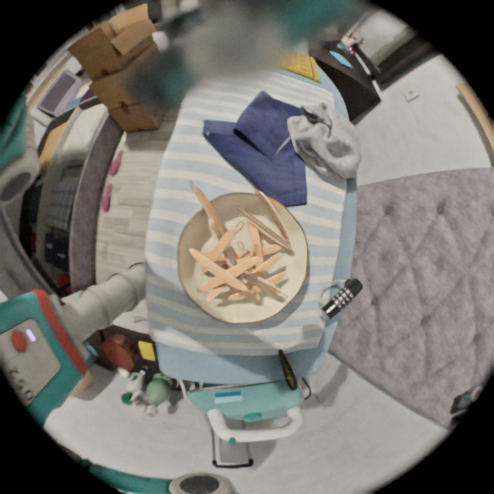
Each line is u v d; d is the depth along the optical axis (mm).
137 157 948
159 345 232
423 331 202
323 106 228
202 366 247
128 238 990
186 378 243
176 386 596
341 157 229
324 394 623
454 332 102
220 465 182
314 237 260
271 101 214
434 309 190
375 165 582
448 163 176
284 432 160
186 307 235
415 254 280
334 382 601
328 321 281
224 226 216
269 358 266
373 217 434
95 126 620
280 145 235
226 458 245
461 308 104
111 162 902
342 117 219
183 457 200
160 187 214
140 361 562
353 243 277
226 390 263
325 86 248
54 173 596
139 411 375
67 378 65
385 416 204
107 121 623
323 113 239
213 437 336
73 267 664
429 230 237
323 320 275
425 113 182
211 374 251
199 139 218
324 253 264
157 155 978
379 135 508
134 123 796
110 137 749
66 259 714
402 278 310
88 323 195
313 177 253
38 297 83
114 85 349
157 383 494
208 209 178
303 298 265
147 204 1000
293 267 233
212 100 213
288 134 236
